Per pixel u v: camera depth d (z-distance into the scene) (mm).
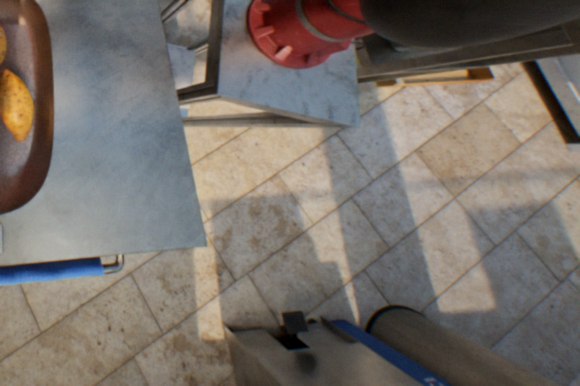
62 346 1053
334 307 1104
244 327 1080
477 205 1216
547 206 1221
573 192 1239
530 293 1130
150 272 1124
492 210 1212
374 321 1085
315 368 859
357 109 529
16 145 387
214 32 598
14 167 378
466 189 1233
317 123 569
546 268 1155
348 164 1253
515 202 1223
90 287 1106
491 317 1105
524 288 1134
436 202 1217
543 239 1185
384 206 1208
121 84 414
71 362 1040
